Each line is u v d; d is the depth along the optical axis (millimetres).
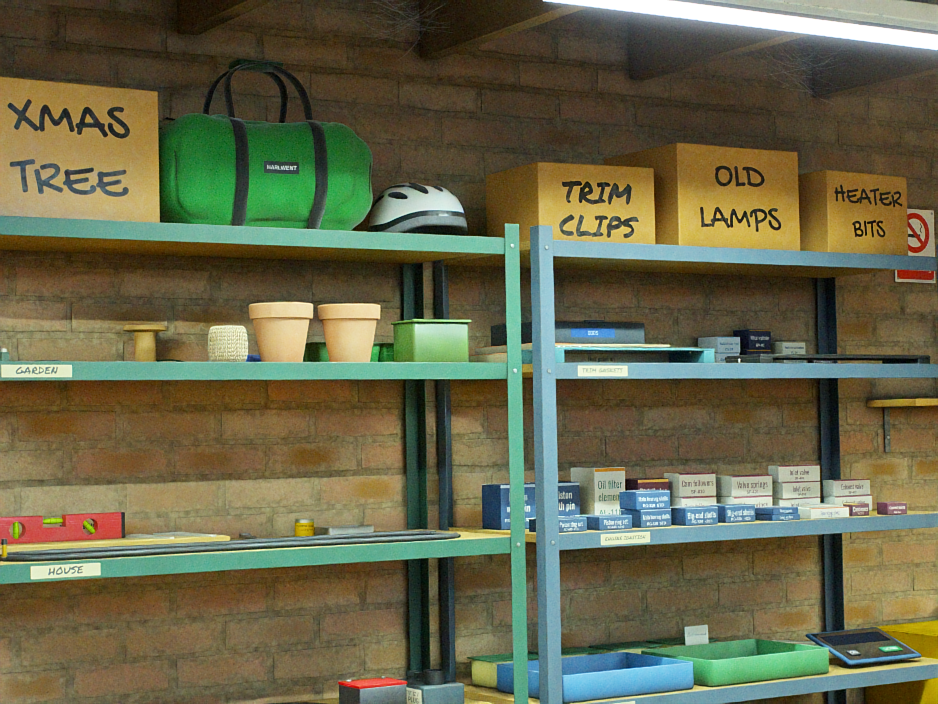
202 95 4041
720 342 4637
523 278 4455
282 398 4108
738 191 4316
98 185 3508
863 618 4975
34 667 3793
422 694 3898
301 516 4120
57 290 3851
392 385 4254
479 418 4372
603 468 4287
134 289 3939
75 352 3865
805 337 4910
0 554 3446
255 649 4051
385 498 4233
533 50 4496
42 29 3857
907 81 5143
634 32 4625
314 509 4139
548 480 3934
